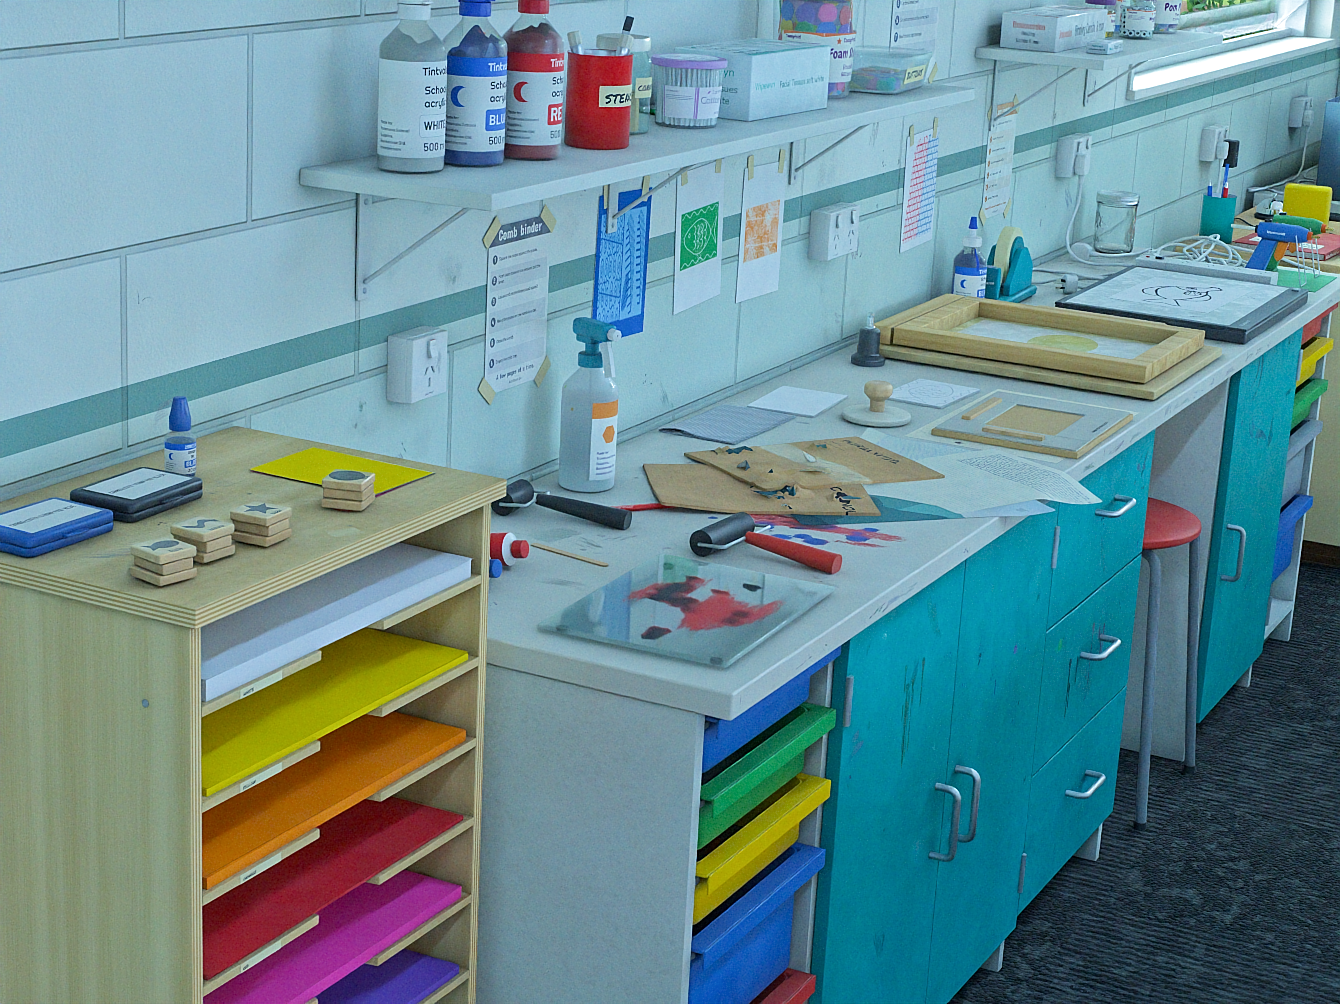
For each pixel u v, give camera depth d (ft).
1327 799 14.076
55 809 6.922
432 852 8.248
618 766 8.224
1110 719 12.603
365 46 8.632
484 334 9.721
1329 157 20.222
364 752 7.780
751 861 8.756
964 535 9.811
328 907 7.955
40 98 7.180
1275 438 15.001
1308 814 13.846
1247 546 14.817
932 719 10.009
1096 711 12.325
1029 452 11.145
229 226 8.110
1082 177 15.860
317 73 8.402
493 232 9.634
